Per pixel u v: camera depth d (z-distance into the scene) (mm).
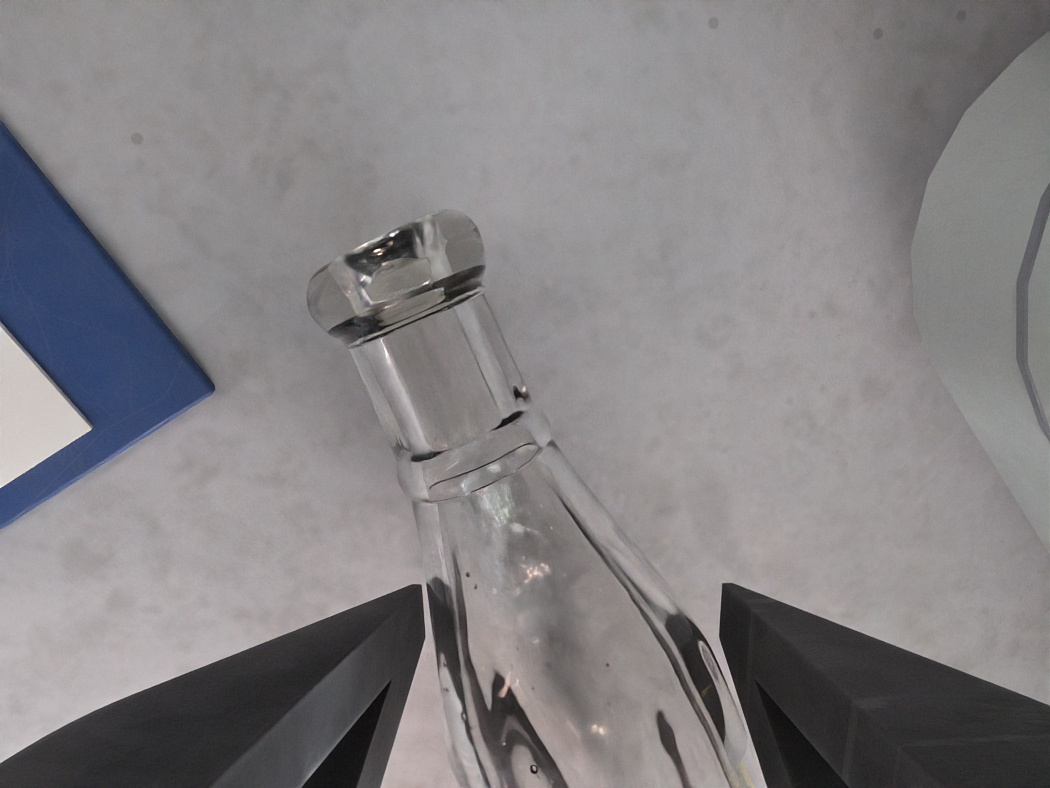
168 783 74
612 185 148
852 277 161
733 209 153
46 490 145
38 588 153
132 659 160
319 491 156
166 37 130
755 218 154
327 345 148
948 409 173
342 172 140
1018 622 193
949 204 130
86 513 150
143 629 159
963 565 186
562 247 150
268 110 135
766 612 123
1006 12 150
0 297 134
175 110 133
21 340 137
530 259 150
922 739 81
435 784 180
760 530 175
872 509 177
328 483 156
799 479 172
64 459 144
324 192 140
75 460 144
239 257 141
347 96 137
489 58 138
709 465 168
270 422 151
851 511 177
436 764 179
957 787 72
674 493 169
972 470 179
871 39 148
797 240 157
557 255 150
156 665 161
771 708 120
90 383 141
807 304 161
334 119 137
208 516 154
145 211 137
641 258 153
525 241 148
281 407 150
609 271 153
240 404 149
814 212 156
